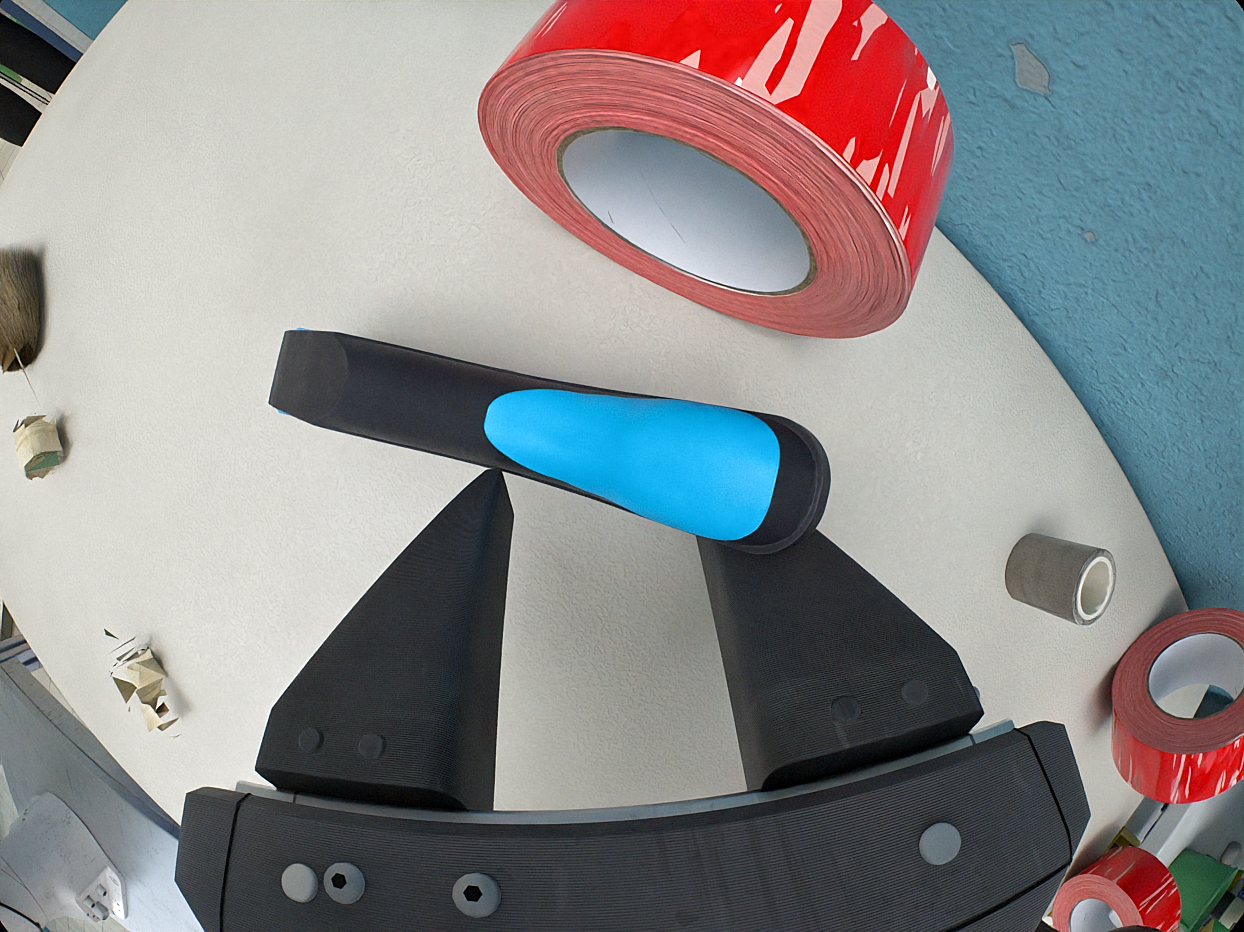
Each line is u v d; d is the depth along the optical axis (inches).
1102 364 7.67
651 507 3.92
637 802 8.57
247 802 2.16
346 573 8.14
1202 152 2.87
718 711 8.55
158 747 8.05
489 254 8.03
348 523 8.11
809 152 3.35
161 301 7.69
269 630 8.11
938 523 8.61
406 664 3.21
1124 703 7.88
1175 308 5.09
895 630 3.08
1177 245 4.29
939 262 8.40
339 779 2.51
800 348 8.34
